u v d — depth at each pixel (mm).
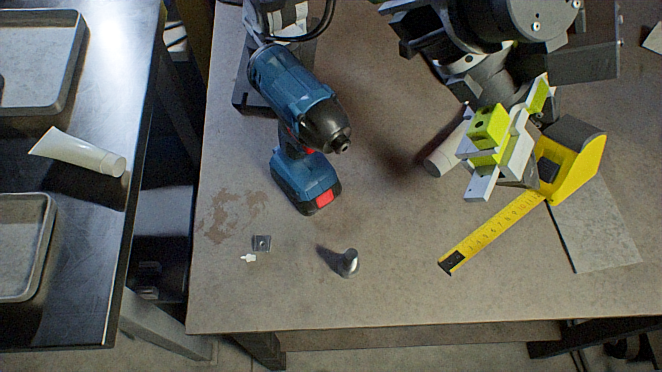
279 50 511
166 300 1267
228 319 608
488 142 361
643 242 665
